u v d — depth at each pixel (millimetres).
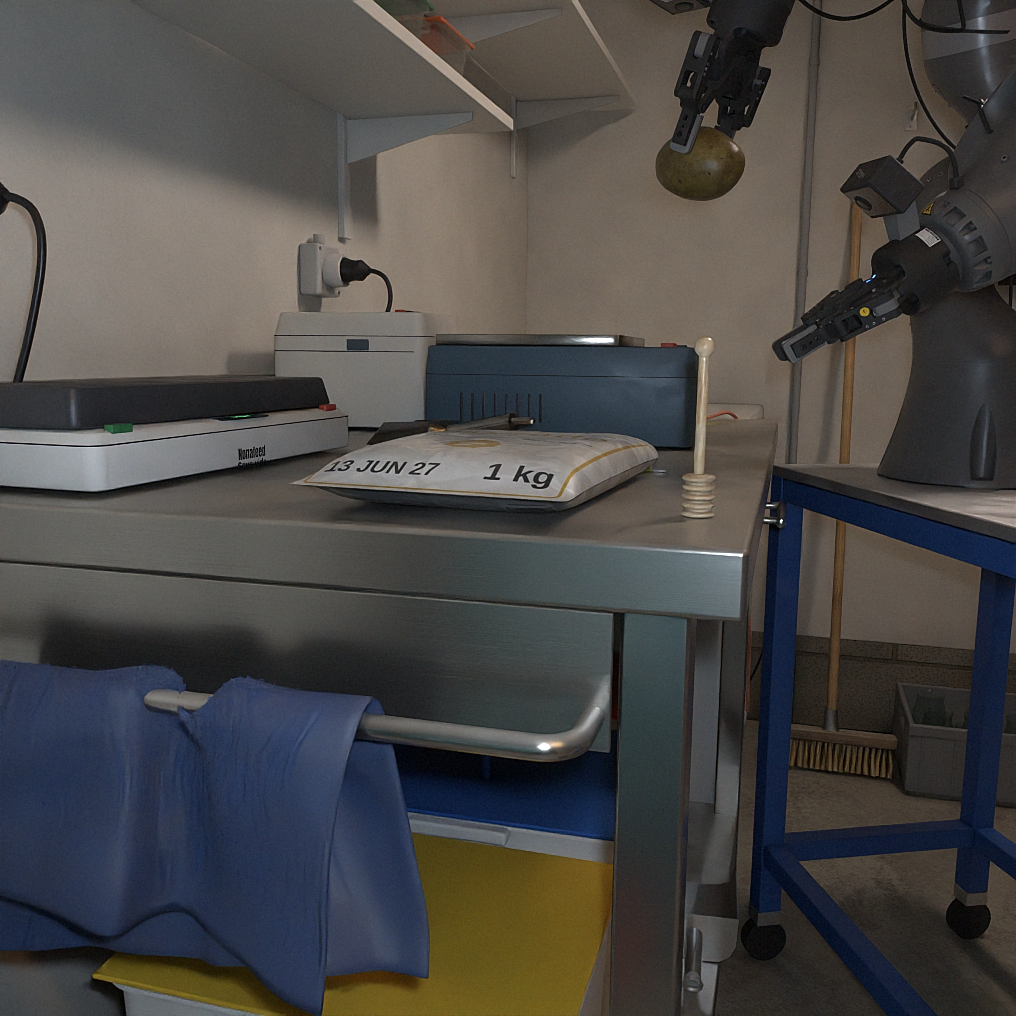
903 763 2233
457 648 556
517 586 540
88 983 1063
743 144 2437
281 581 582
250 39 1141
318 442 927
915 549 2460
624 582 523
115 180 1038
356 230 1609
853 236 2360
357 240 1615
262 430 834
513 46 1985
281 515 593
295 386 926
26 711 557
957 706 2408
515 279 2534
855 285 951
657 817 558
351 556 566
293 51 1185
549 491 564
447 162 2005
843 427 2346
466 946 801
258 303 1328
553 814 1032
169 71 1117
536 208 2604
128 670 559
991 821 1615
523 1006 728
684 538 532
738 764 1583
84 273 1000
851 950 1283
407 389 1224
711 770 1675
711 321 2519
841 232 2402
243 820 537
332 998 735
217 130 1214
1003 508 1075
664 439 1028
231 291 1263
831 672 2328
